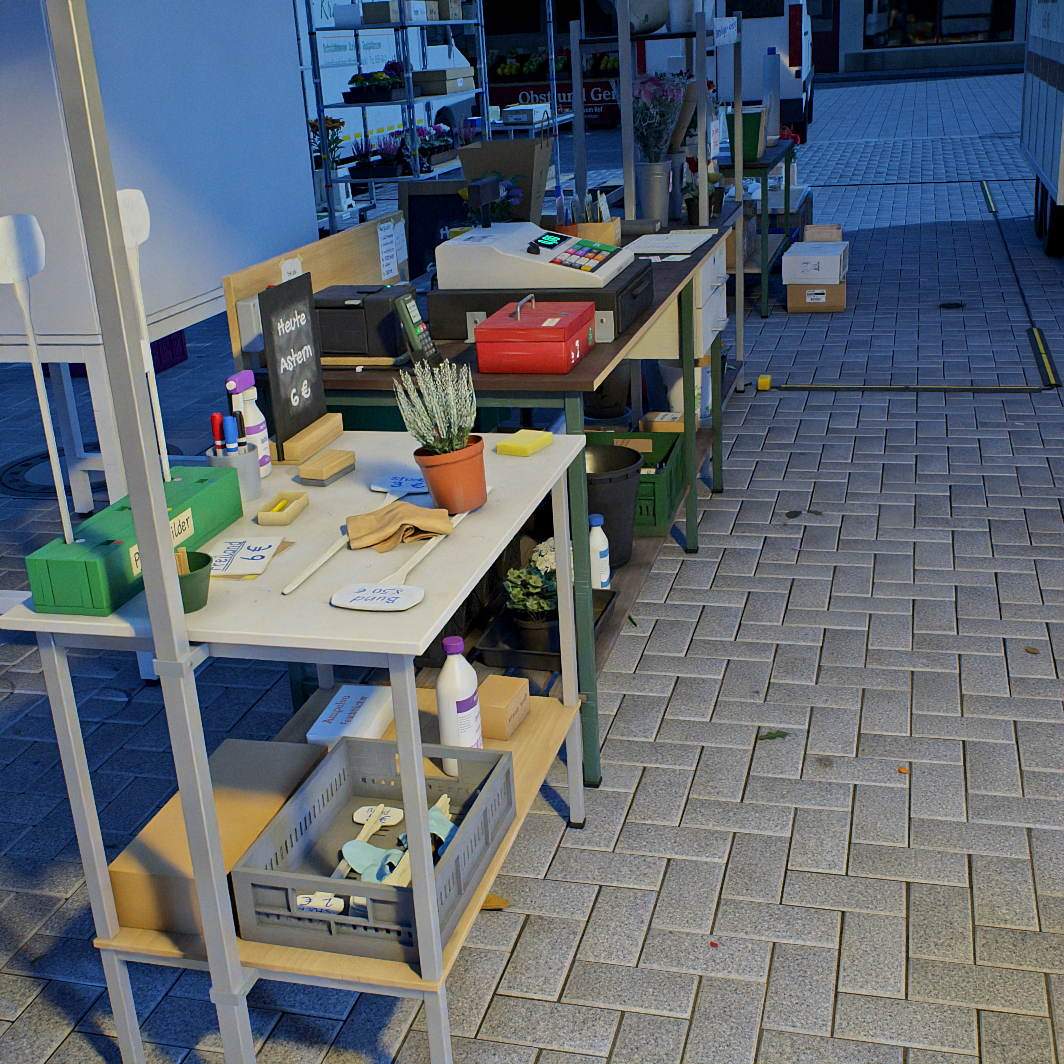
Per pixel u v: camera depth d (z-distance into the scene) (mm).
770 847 2611
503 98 21766
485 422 4476
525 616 2942
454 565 1897
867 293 7686
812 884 2491
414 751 1752
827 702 3146
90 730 3235
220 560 1961
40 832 2818
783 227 8885
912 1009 2163
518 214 4129
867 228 9993
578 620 2725
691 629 3568
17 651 3697
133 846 2059
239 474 2200
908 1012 2157
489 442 2461
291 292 2410
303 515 2139
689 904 2456
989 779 2791
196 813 1799
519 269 2873
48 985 2349
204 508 2034
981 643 3389
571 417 2579
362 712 2536
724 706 3156
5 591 3506
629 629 3596
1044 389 5546
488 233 3036
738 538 4175
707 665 3364
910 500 4405
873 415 5357
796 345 6575
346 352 2766
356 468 2359
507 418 4649
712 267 4025
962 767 2845
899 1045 2096
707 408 4670
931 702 3116
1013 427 5092
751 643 3468
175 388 6514
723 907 2440
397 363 2730
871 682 3226
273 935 1969
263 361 2791
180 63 3394
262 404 2741
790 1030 2139
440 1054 1919
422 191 5501
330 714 2536
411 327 2613
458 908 1995
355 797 2326
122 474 3244
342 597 1793
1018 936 2318
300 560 1952
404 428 3689
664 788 2834
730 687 3244
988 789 2756
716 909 2445
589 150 17923
